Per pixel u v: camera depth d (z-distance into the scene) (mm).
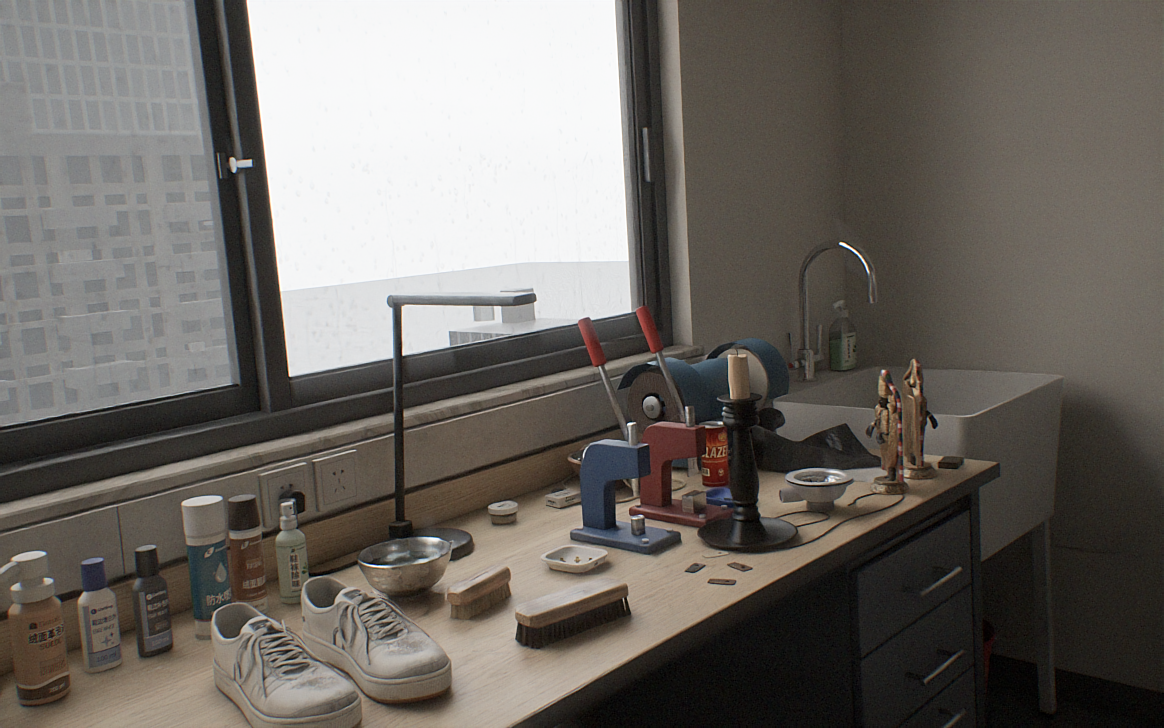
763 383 2490
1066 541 3026
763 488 2225
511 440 2262
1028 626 3127
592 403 2441
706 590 1688
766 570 1759
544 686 1398
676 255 2755
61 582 1620
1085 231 2880
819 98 3142
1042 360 2992
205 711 1402
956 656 2187
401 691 1361
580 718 2520
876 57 3156
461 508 2168
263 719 1308
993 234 3023
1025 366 3022
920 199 3134
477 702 1368
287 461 1888
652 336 2069
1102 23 2791
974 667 2363
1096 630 3015
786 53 3006
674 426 2032
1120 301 2853
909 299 3196
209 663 1548
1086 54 2822
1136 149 2782
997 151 2986
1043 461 2817
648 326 2072
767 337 3014
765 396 2492
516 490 2277
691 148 2720
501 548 1949
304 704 1286
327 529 1942
